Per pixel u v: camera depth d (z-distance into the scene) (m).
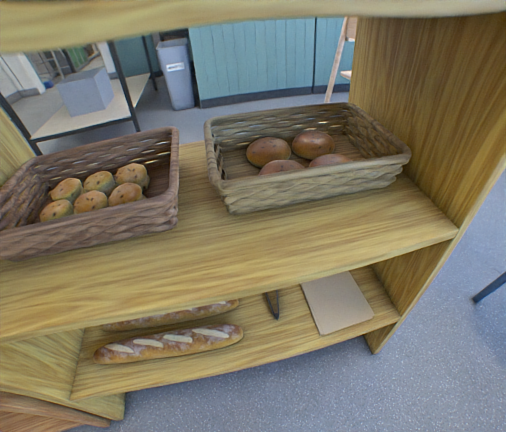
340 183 0.474
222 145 0.637
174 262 0.421
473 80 0.351
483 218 1.318
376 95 0.598
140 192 0.488
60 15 0.141
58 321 0.346
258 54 2.319
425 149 0.485
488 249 1.164
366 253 0.415
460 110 0.384
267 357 0.623
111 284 0.393
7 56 3.427
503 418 0.707
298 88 2.657
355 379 0.821
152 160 0.619
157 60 3.558
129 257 0.432
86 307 0.363
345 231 0.451
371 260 0.418
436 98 0.426
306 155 0.591
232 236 0.456
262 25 2.152
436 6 0.186
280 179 0.425
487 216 1.327
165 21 0.157
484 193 0.383
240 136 0.634
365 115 0.586
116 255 0.436
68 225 0.380
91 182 0.508
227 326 0.648
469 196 0.404
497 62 0.315
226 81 2.422
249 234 0.458
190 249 0.440
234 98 2.579
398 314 0.677
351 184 0.485
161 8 0.151
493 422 0.701
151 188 0.555
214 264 0.416
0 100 1.697
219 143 0.636
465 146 0.391
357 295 0.723
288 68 2.468
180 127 2.286
